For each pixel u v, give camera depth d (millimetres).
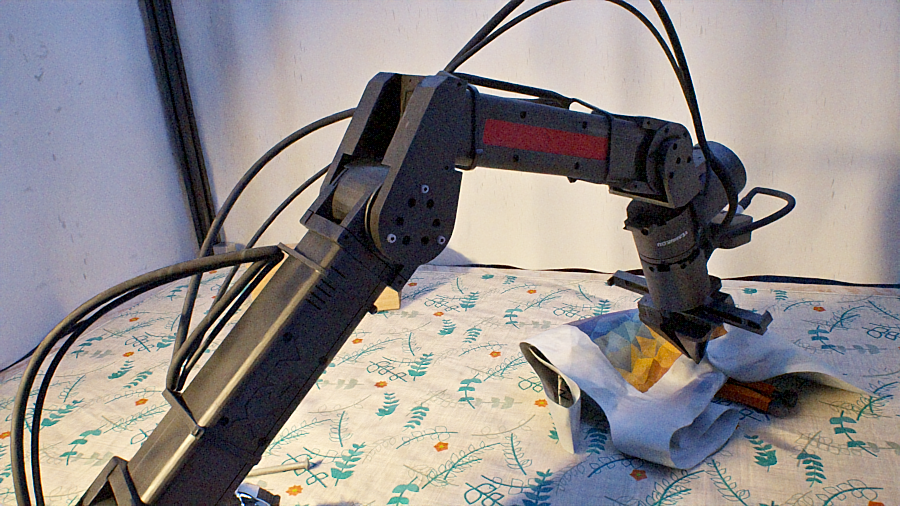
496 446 677
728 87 910
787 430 660
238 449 409
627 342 740
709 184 592
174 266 436
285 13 1084
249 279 450
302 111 1134
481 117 454
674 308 654
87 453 722
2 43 917
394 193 412
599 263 1062
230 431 406
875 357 767
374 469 659
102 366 906
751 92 909
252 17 1116
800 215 956
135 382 858
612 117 524
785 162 939
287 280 432
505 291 1024
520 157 482
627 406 682
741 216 688
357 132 463
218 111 1214
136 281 430
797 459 620
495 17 494
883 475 590
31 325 976
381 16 1039
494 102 458
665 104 961
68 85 1004
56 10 979
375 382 811
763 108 917
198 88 1199
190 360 445
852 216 925
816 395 709
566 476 626
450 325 934
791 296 927
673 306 652
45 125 977
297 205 1225
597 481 616
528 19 963
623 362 732
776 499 575
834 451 625
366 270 433
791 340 818
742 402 703
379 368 841
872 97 866
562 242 1076
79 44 1014
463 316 957
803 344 807
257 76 1150
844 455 619
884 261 929
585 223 1056
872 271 938
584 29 957
